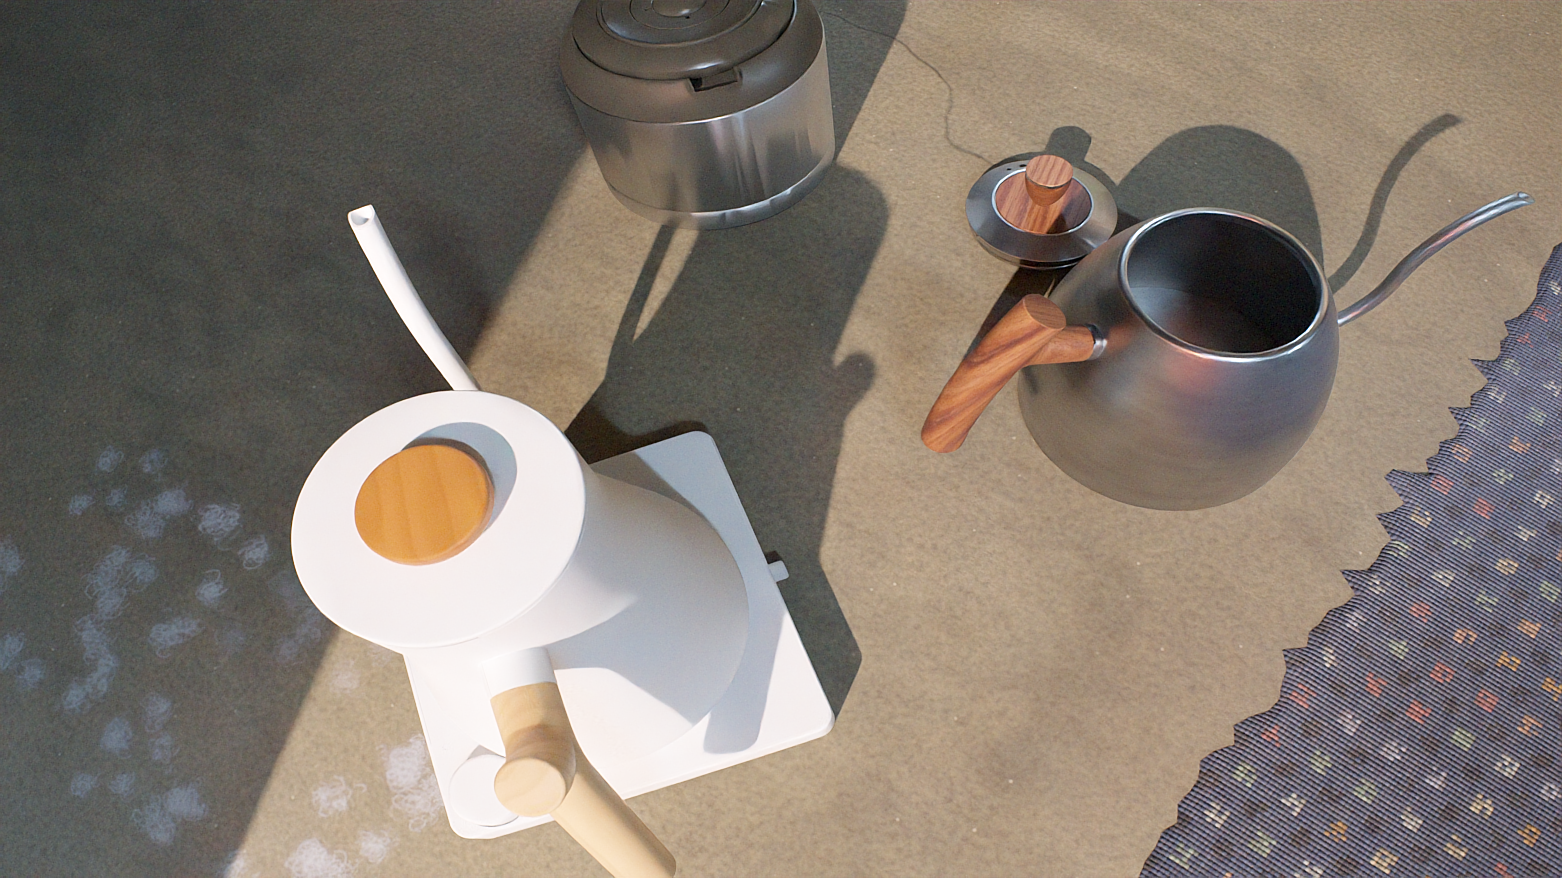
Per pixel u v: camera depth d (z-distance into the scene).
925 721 0.450
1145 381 0.409
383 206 0.626
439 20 0.711
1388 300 0.524
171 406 0.573
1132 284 0.534
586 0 0.505
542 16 0.698
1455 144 0.570
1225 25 0.632
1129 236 0.419
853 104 0.625
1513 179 0.554
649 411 0.537
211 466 0.550
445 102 0.666
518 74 0.671
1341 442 0.489
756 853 0.430
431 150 0.645
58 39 0.771
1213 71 0.613
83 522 0.542
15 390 0.594
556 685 0.314
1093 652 0.456
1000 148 0.597
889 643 0.468
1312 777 0.415
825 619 0.476
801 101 0.514
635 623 0.357
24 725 0.488
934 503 0.497
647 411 0.537
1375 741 0.419
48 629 0.513
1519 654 0.427
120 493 0.548
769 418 0.528
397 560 0.287
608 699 0.371
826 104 0.549
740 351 0.548
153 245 0.637
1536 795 0.398
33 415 0.582
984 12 0.656
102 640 0.507
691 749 0.429
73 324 0.613
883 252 0.569
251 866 0.445
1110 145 0.591
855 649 0.468
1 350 0.611
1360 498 0.475
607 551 0.323
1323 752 0.419
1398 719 0.422
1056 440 0.477
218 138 0.679
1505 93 0.586
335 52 0.708
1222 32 0.629
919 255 0.566
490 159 0.635
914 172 0.594
